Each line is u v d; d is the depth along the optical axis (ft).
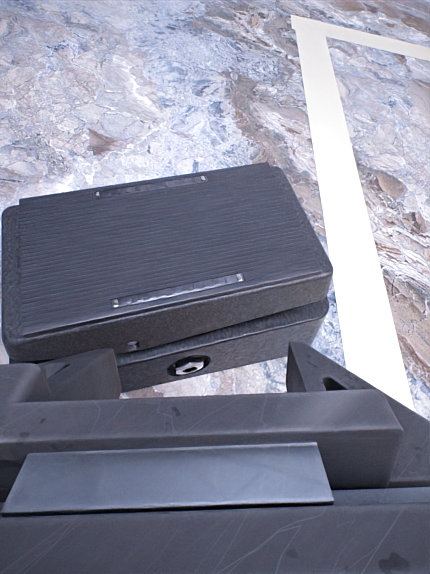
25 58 0.904
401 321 0.677
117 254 0.413
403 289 0.718
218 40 1.115
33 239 0.416
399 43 1.326
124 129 0.827
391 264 0.748
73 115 0.823
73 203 0.447
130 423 0.170
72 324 0.368
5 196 0.674
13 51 0.911
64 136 0.783
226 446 0.167
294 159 0.874
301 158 0.881
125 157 0.781
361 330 0.650
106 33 1.028
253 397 0.181
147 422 0.170
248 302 0.424
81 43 0.980
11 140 0.751
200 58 1.042
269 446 0.166
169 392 0.538
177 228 0.437
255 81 1.028
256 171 0.493
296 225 0.450
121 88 0.906
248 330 0.484
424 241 0.801
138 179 0.753
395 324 0.671
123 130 0.825
